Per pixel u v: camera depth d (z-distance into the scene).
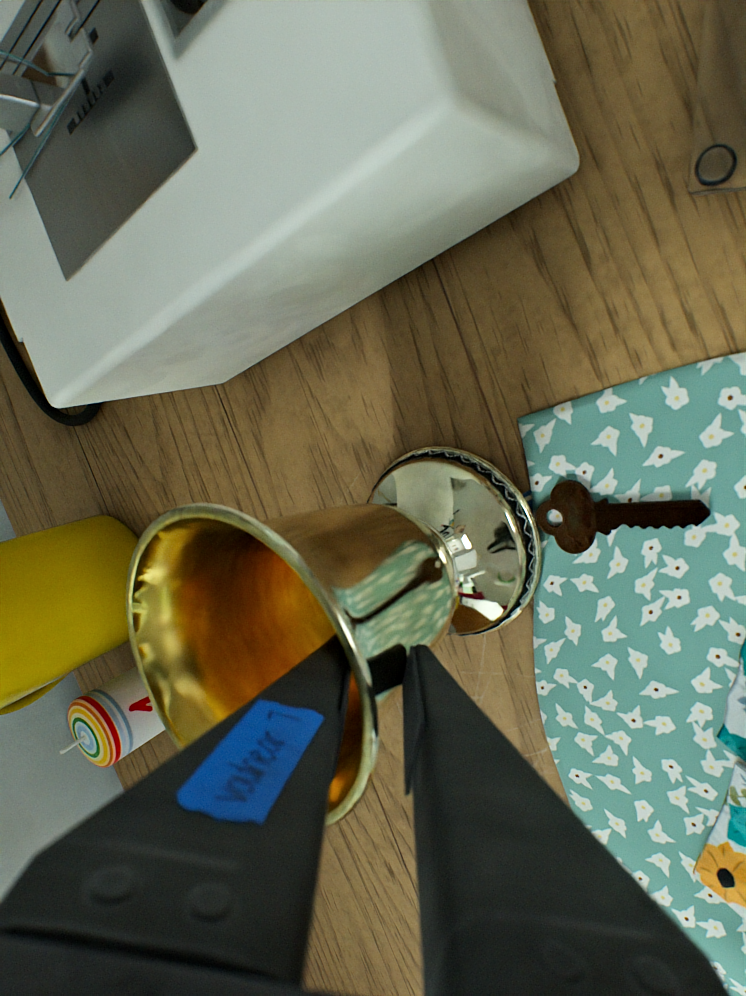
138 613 0.180
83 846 0.074
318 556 0.152
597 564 0.216
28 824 0.441
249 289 0.173
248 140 0.144
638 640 0.215
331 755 0.108
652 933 0.076
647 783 0.227
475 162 0.146
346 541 0.165
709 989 0.070
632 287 0.188
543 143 0.155
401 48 0.119
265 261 0.158
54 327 0.203
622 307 0.191
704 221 0.174
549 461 0.216
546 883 0.082
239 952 0.064
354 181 0.134
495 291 0.211
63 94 0.158
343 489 0.270
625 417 0.198
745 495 0.185
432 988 0.077
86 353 0.198
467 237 0.212
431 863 0.091
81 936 0.063
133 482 0.350
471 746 0.115
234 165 0.148
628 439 0.199
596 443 0.205
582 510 0.211
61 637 0.311
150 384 0.233
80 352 0.199
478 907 0.077
